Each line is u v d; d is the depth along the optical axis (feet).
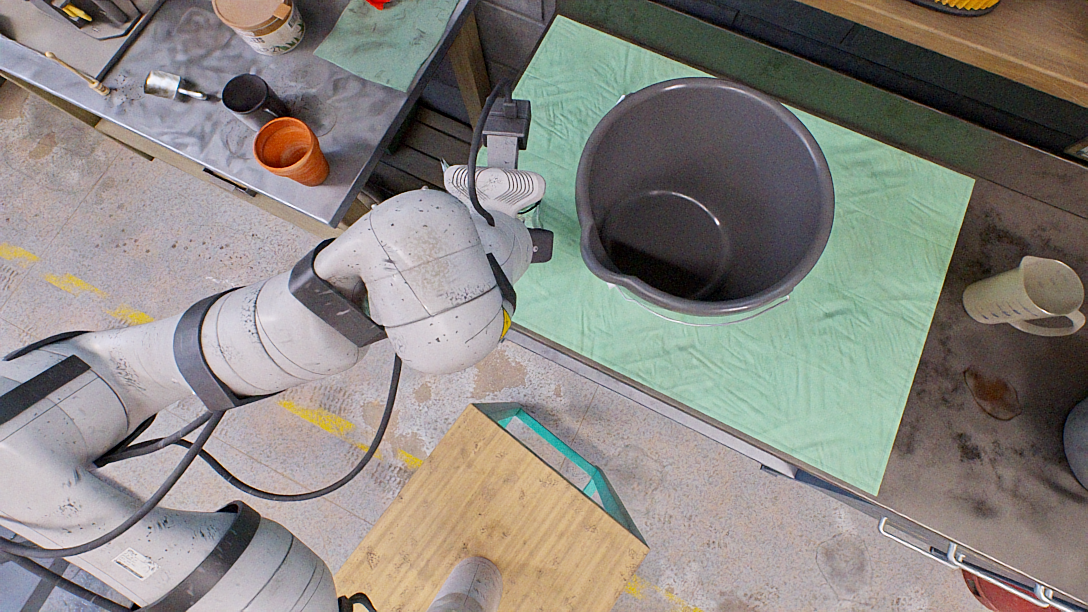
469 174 0.981
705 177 2.583
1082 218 2.730
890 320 2.604
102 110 3.092
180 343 0.839
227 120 3.063
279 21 2.968
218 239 5.853
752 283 2.137
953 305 2.623
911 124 2.680
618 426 5.279
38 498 0.914
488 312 0.804
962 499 2.394
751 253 2.412
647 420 5.290
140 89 3.125
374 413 5.346
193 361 0.831
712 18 2.720
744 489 5.111
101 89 3.072
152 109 3.089
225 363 0.827
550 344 2.603
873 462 2.436
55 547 0.971
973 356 2.557
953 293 2.639
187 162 5.226
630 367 2.563
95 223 5.924
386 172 5.167
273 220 5.902
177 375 0.886
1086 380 2.521
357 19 3.226
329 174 2.965
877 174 2.805
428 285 0.745
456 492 2.482
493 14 3.528
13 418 0.892
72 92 3.127
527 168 2.844
